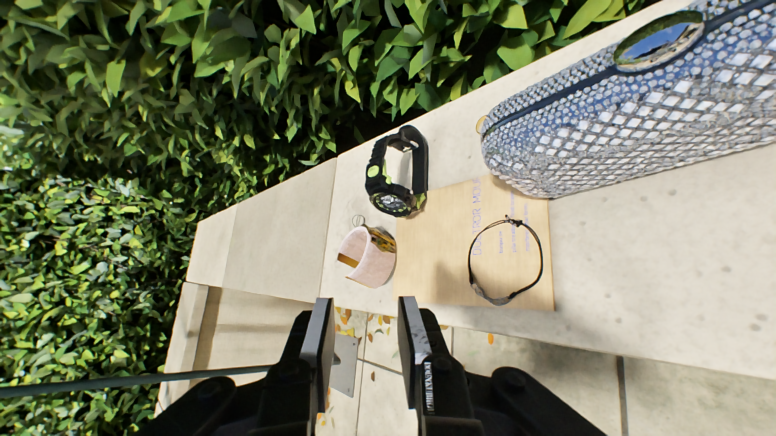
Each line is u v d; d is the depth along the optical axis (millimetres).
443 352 100
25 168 1276
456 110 360
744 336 168
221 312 1214
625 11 403
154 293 1527
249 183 1462
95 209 1307
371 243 350
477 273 289
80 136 972
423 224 353
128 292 1398
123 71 600
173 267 1563
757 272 170
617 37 247
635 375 608
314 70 614
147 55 597
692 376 551
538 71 293
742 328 169
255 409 79
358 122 1063
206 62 583
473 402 82
